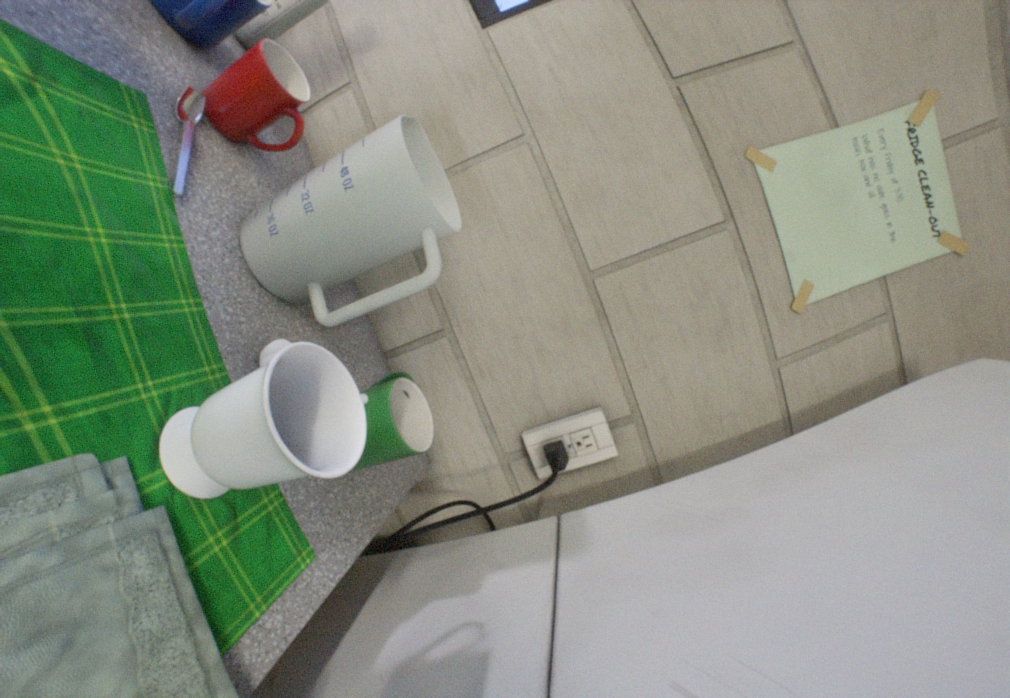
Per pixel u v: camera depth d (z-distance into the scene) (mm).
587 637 264
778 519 295
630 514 406
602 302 482
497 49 454
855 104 386
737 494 356
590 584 323
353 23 476
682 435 489
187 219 275
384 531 587
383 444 330
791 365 452
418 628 337
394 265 518
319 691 277
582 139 456
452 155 485
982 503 213
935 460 257
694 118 428
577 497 525
